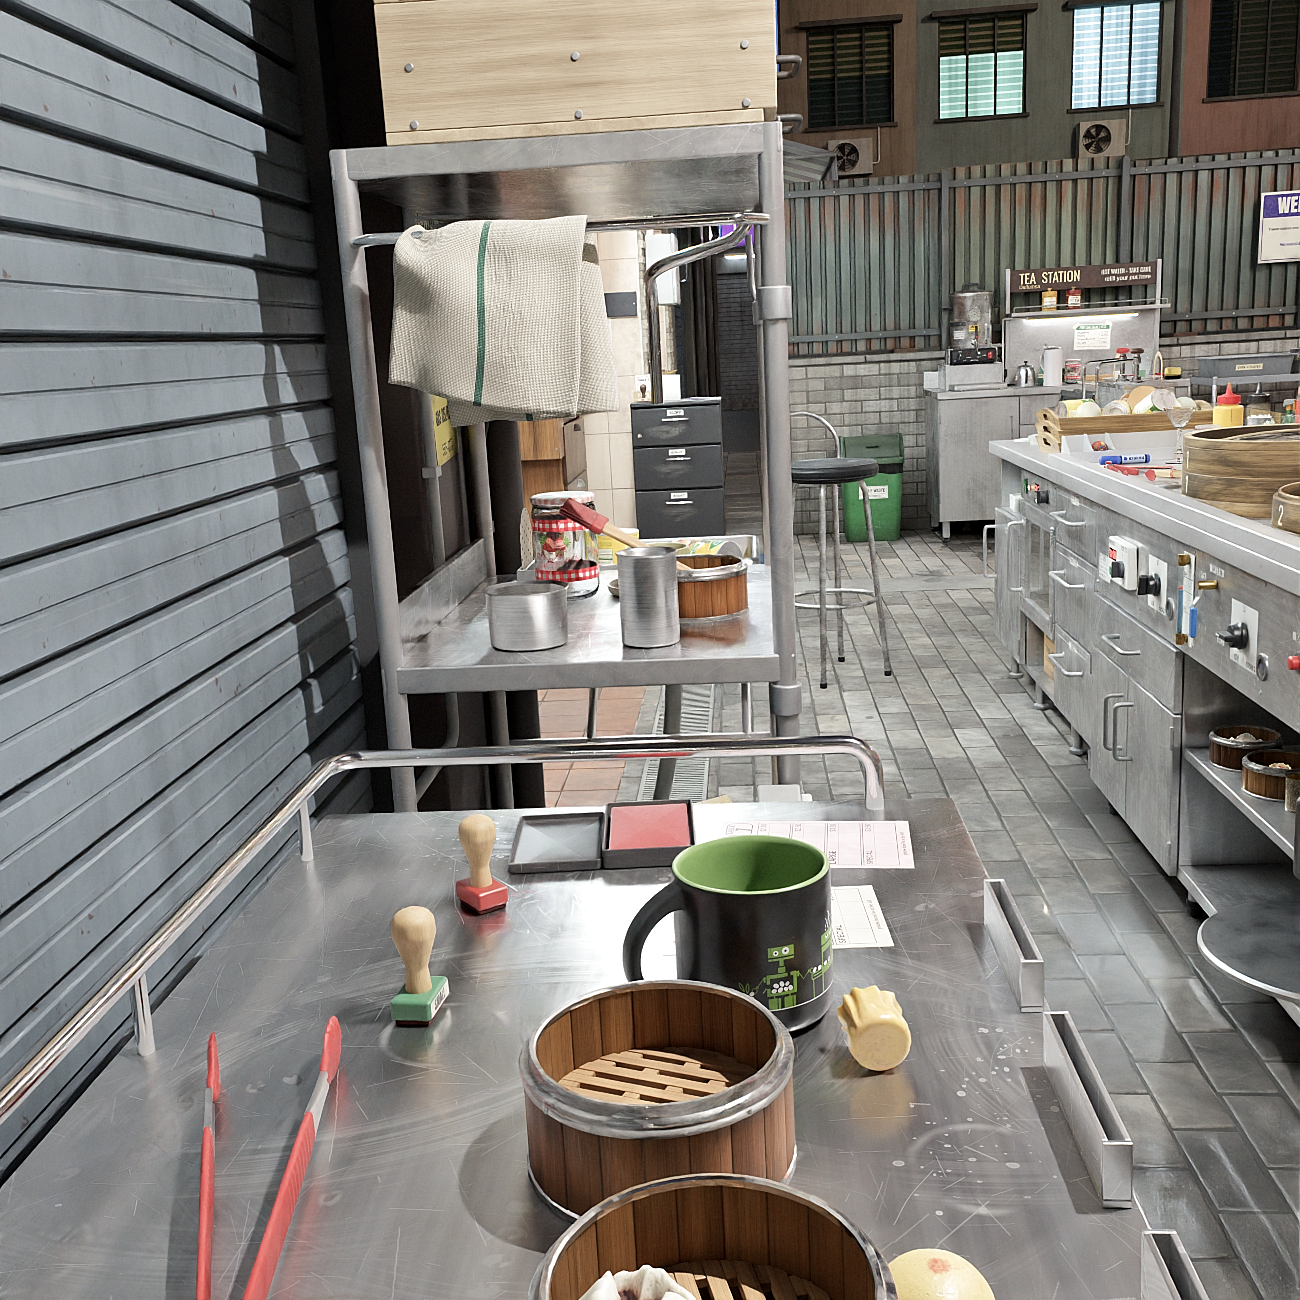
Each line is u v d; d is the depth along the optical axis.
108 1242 0.634
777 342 1.374
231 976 0.896
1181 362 8.376
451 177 1.387
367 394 1.414
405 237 1.336
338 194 1.373
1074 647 3.749
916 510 8.684
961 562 7.436
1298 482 2.545
